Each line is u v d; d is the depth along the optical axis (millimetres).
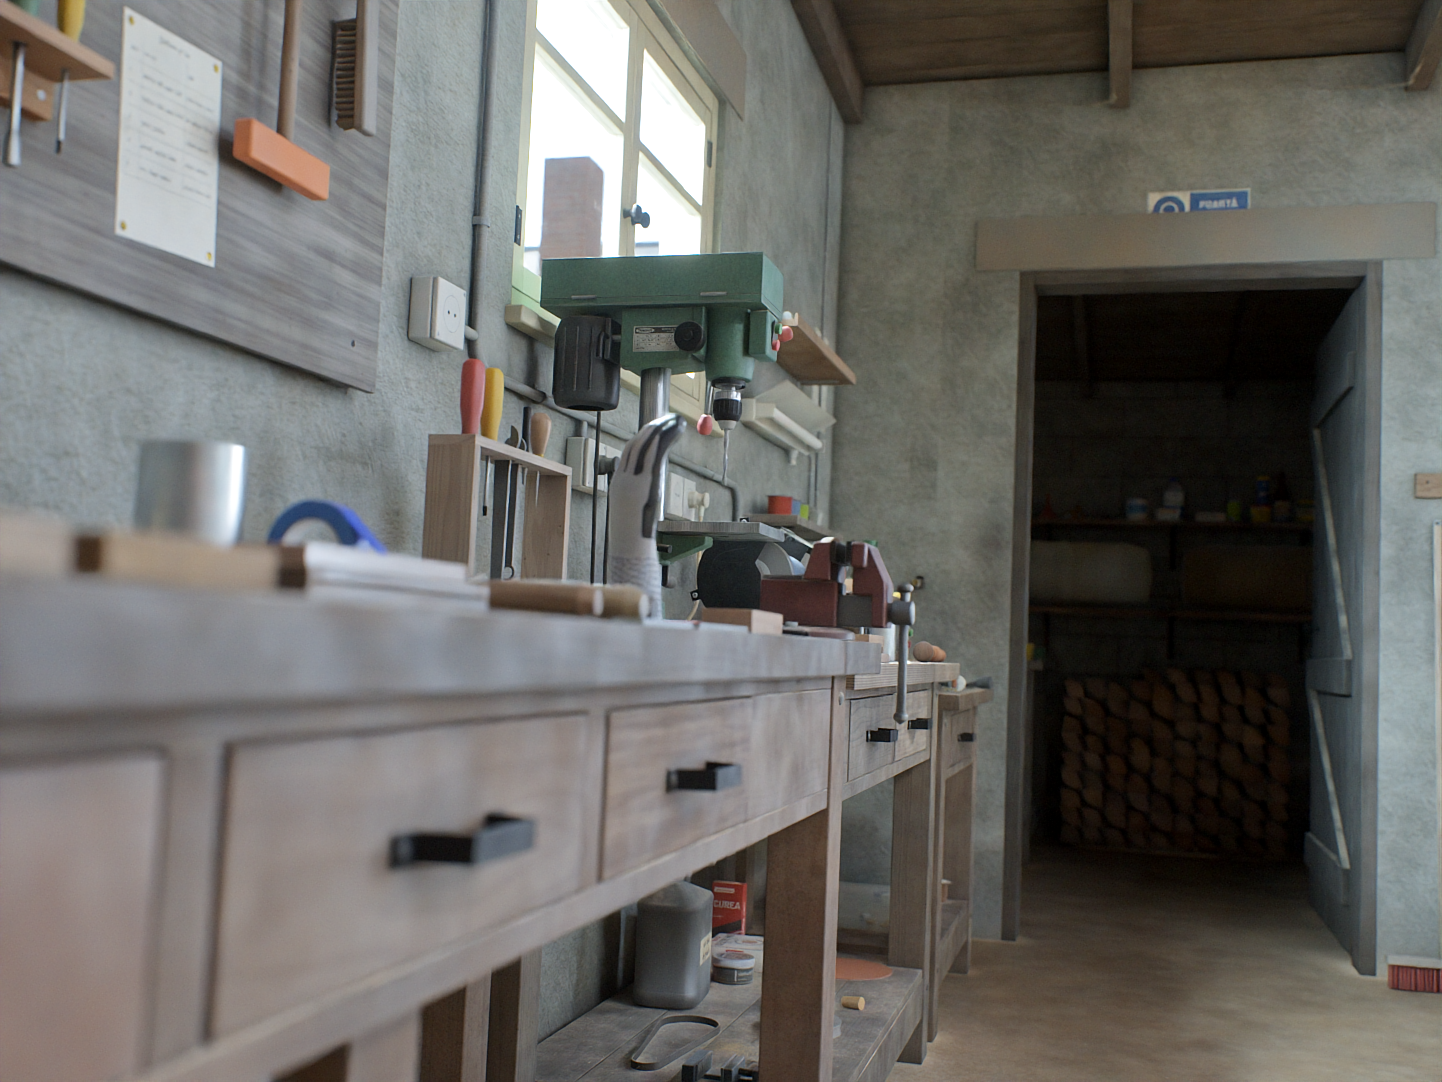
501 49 2193
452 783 796
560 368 2274
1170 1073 3067
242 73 1510
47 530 456
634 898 1106
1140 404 7254
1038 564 6989
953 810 3974
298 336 1622
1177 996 3782
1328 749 4880
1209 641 7070
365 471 1829
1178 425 7195
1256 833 6632
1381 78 4330
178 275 1416
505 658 761
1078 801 6853
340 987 686
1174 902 5277
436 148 1996
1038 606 6938
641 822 1112
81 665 452
